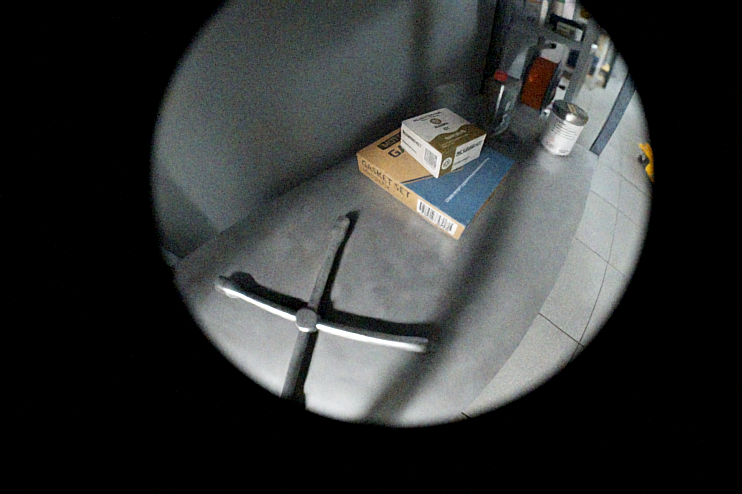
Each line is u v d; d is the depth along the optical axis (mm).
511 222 386
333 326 243
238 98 287
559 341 359
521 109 1001
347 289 300
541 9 552
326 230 372
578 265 497
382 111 540
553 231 367
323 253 341
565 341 355
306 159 458
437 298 293
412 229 378
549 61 740
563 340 358
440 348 241
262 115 335
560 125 482
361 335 237
